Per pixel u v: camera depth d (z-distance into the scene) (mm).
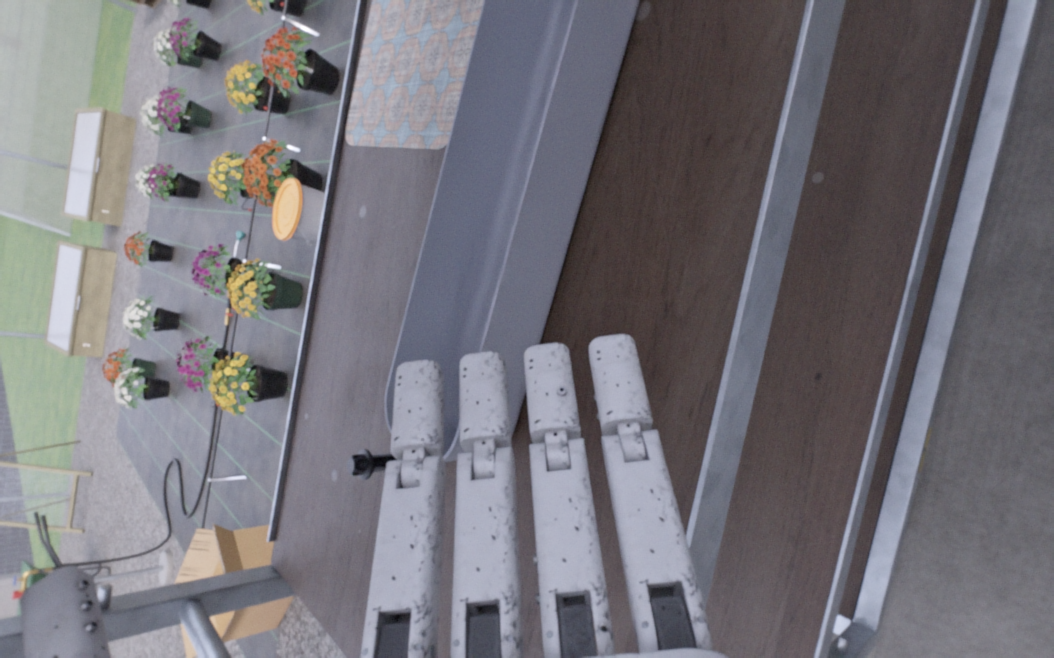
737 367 323
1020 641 913
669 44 373
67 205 6693
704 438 332
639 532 128
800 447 664
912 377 880
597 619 117
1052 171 935
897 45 629
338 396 648
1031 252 944
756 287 321
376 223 621
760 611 680
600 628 116
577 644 115
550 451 148
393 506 141
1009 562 930
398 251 585
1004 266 967
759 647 677
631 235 381
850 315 639
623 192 389
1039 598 902
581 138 383
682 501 339
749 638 686
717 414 320
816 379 658
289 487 717
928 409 865
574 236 417
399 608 124
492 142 444
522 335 402
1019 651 913
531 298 397
